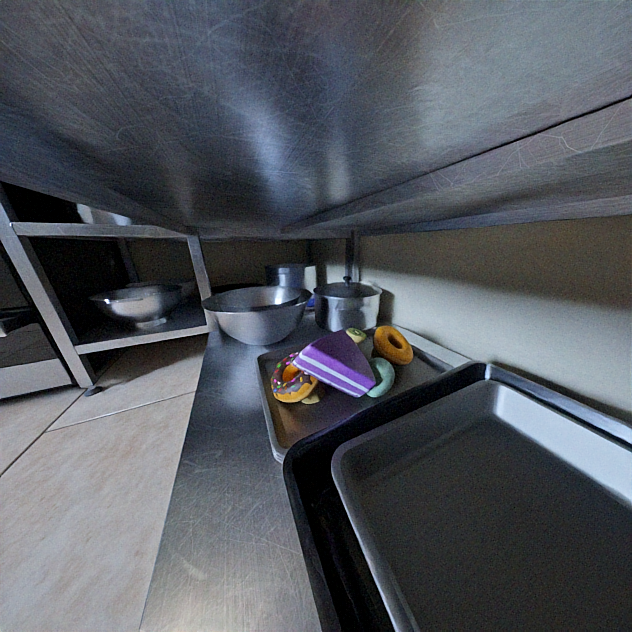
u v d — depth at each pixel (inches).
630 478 8.13
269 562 6.90
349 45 2.40
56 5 1.97
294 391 11.71
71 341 22.39
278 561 6.92
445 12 2.08
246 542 7.38
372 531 7.44
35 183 4.28
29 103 3.29
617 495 8.32
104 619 9.68
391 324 27.58
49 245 23.54
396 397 10.98
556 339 14.13
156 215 12.85
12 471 16.23
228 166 5.94
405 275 25.70
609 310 11.91
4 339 20.19
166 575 6.66
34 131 4.06
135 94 3.12
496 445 10.58
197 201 10.36
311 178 7.08
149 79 2.85
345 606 5.95
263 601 6.14
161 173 6.43
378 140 4.58
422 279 23.46
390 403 10.57
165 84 2.94
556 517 7.77
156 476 15.73
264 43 2.37
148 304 25.68
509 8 2.05
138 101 3.27
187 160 5.50
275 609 6.01
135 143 4.58
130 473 15.96
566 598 5.99
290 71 2.75
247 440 11.27
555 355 14.30
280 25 2.18
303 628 5.70
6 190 19.82
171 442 18.47
